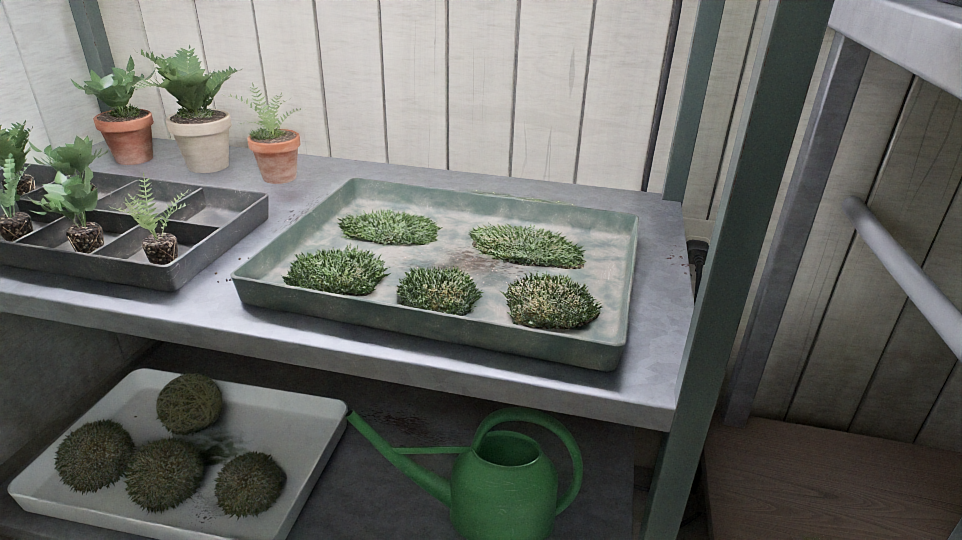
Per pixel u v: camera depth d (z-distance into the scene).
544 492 0.704
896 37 0.331
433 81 0.799
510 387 0.450
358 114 0.848
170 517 0.761
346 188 0.691
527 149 0.817
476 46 0.765
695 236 0.812
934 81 0.285
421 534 0.754
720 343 0.389
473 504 0.711
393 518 0.773
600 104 0.764
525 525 0.717
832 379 0.879
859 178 0.737
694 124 0.695
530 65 0.762
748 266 0.359
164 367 1.017
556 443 0.891
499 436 0.745
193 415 0.856
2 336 0.822
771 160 0.327
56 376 0.916
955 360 0.820
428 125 0.830
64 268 0.550
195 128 0.745
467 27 0.756
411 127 0.837
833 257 0.792
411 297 0.510
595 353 0.447
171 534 0.718
